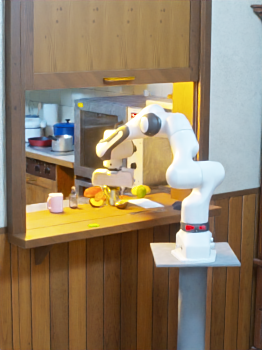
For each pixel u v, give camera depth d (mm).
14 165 3695
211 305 4600
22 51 3636
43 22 3706
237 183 4587
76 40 3821
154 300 4348
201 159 4338
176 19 4144
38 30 3697
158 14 4074
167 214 4163
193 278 3719
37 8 3677
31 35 3669
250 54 4508
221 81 4411
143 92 5935
